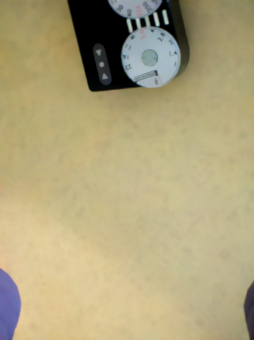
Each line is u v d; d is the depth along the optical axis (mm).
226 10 308
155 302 344
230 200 324
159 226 336
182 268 336
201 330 339
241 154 318
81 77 333
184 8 313
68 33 331
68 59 333
